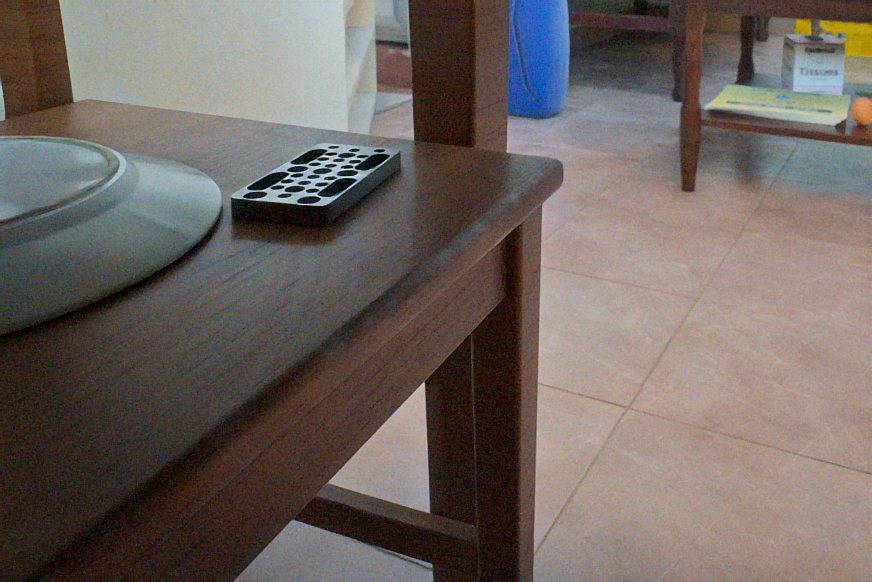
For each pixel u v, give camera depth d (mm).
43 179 389
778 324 1219
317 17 1234
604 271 1384
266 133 555
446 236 393
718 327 1209
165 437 246
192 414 257
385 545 569
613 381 1072
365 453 928
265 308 323
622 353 1137
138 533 219
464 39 550
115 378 275
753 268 1402
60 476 229
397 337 379
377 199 439
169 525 229
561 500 860
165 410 259
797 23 3352
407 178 472
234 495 284
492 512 525
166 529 228
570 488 877
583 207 1669
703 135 2173
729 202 1702
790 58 1964
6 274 318
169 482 231
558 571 769
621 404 1023
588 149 2043
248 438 257
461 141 564
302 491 320
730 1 1667
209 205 410
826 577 766
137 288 337
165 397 265
